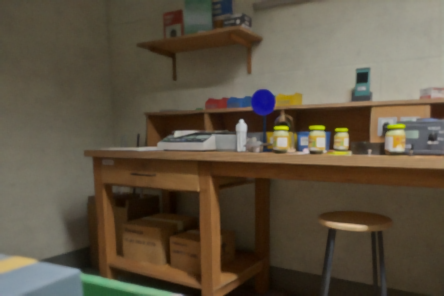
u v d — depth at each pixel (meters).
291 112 2.034
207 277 1.779
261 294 2.279
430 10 1.720
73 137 2.581
